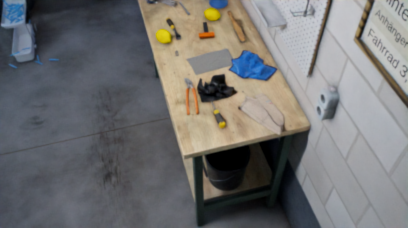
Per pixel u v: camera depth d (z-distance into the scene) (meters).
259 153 2.561
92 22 3.849
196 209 2.344
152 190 2.677
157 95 3.228
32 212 2.587
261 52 2.207
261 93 1.990
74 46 3.628
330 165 1.773
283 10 1.853
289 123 1.886
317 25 1.567
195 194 2.212
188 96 1.991
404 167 1.262
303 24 1.683
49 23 3.849
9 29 3.798
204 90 1.961
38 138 2.968
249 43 2.256
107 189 2.687
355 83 1.434
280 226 2.503
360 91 1.413
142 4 2.509
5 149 2.909
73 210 2.592
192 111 1.941
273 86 2.040
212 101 1.981
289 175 2.326
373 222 1.517
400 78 1.171
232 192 2.386
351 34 1.392
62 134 2.989
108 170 2.782
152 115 3.095
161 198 2.637
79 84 3.320
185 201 2.622
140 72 3.400
